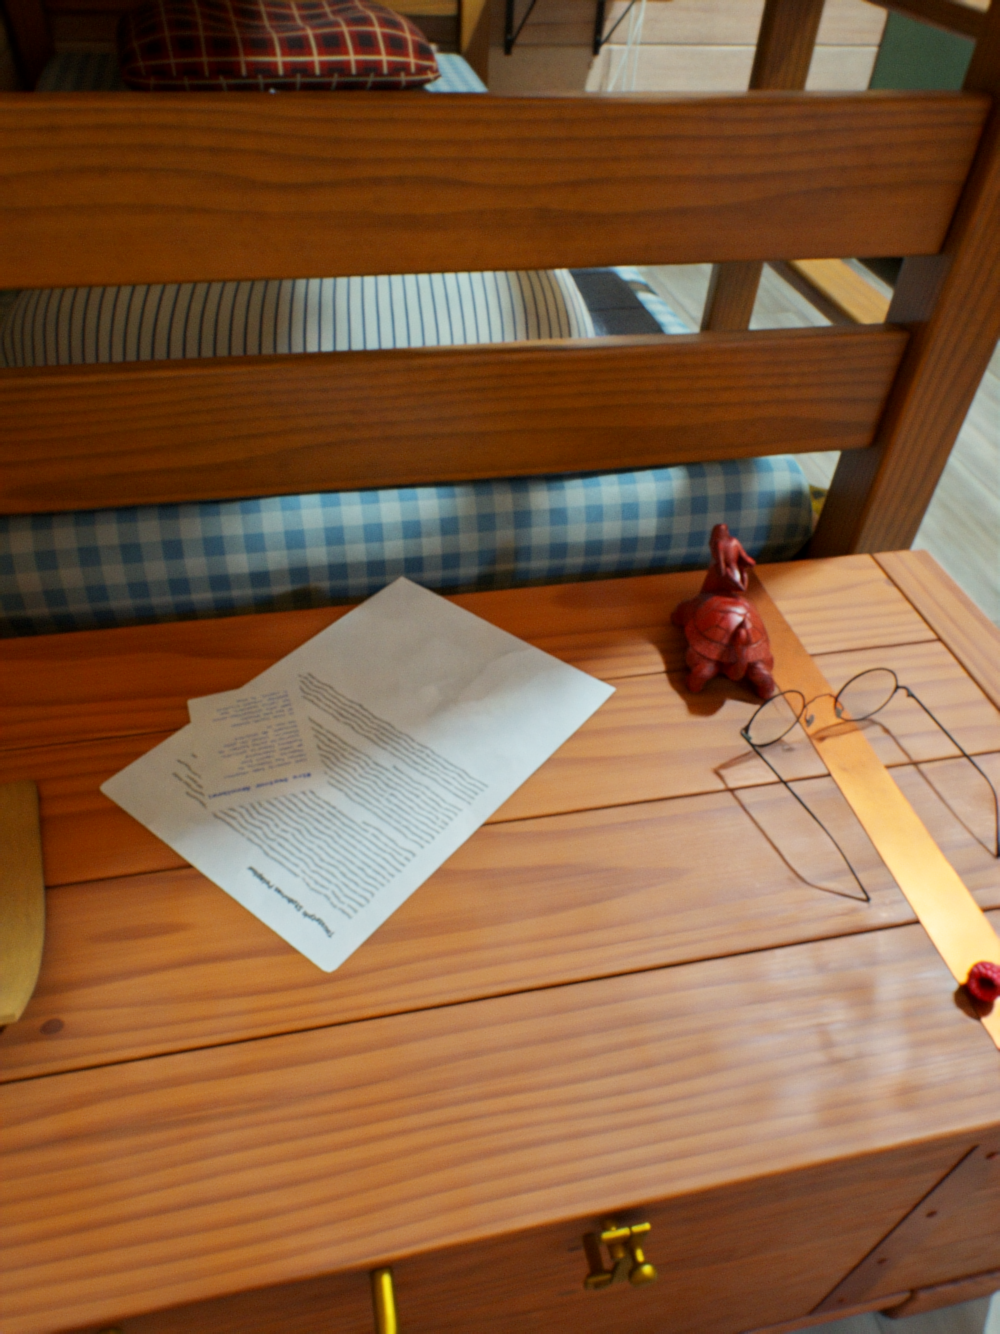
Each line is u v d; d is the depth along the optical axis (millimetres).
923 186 709
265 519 879
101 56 2090
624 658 740
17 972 508
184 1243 438
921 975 553
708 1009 532
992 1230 720
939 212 725
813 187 692
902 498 887
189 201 615
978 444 2027
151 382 689
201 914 562
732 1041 519
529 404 764
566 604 785
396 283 950
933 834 628
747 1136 483
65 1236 438
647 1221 519
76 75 1978
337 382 718
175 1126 475
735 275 1262
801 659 746
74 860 585
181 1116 478
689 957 555
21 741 653
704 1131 484
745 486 963
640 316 1187
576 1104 491
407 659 728
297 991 529
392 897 575
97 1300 420
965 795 653
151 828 604
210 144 595
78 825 604
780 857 609
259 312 914
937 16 819
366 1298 509
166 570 872
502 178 644
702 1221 542
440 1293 531
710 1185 466
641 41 2449
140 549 861
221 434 727
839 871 603
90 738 658
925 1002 540
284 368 703
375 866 590
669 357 761
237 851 594
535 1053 509
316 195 628
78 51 2223
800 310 2503
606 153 647
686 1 2409
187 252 635
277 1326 510
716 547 726
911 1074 510
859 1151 480
